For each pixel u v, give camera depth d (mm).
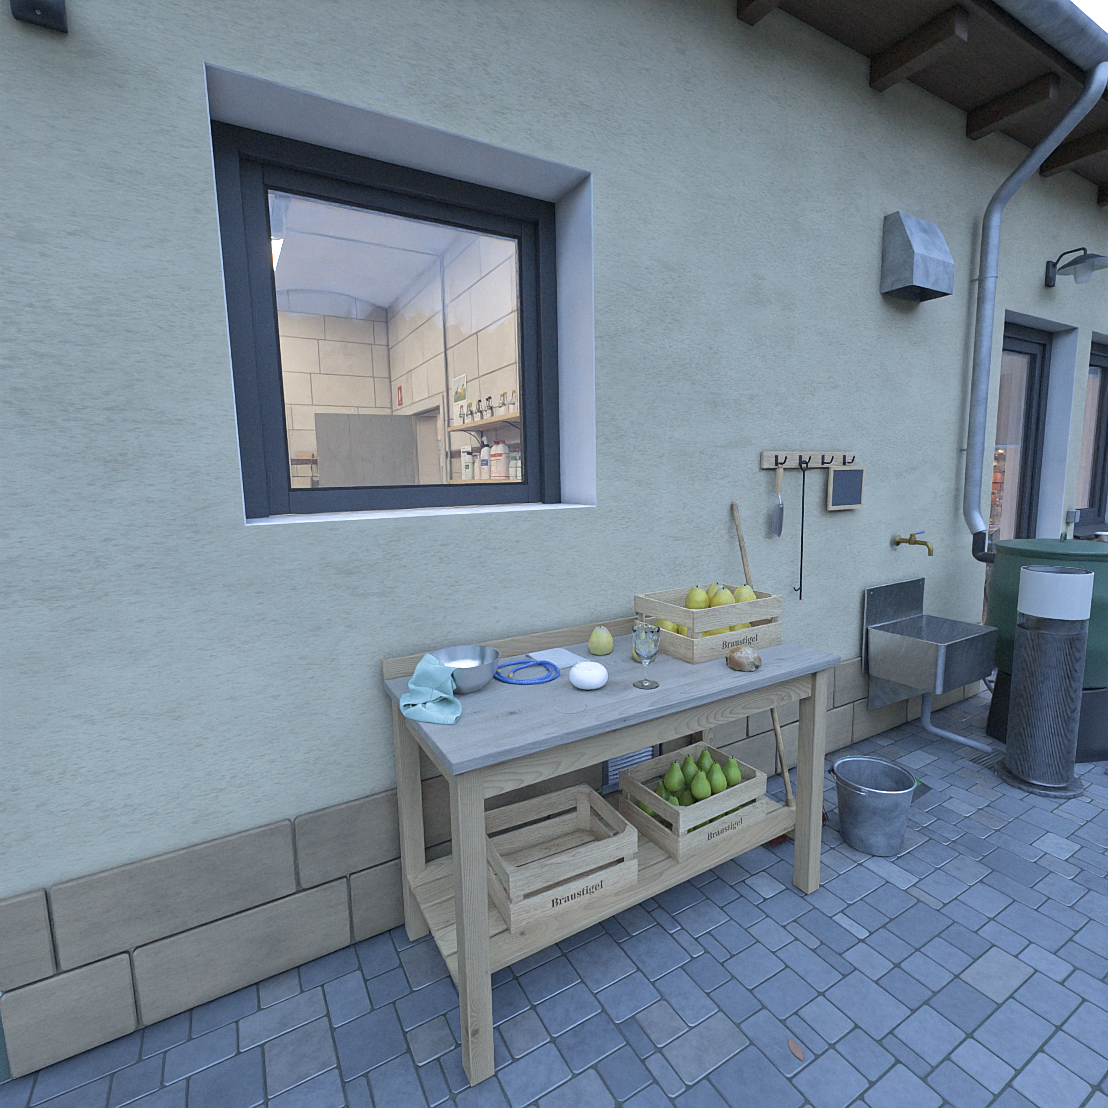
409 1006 1570
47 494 1323
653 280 2099
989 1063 1390
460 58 1682
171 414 1424
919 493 3096
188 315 1421
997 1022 1492
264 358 1754
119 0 1299
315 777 1683
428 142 1734
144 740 1465
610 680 1682
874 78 2548
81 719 1396
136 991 1512
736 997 1577
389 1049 1454
